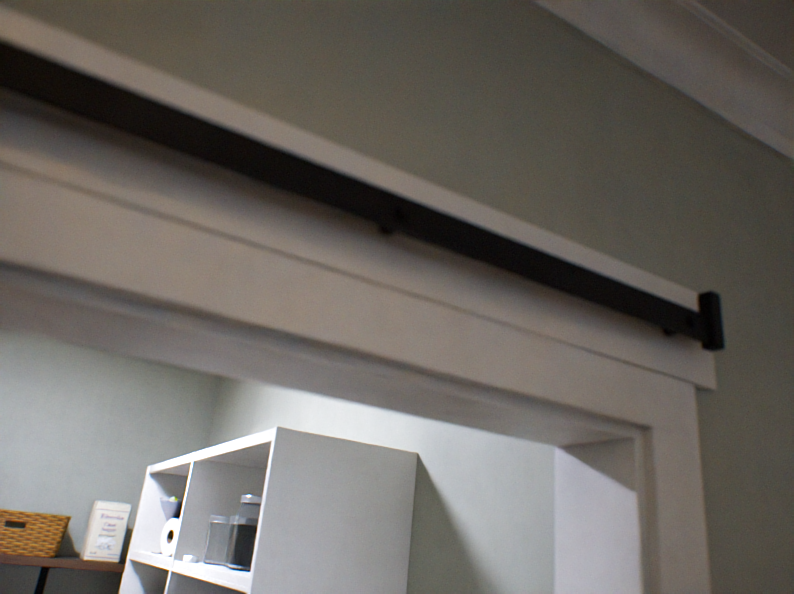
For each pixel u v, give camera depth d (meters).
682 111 1.109
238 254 0.598
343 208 0.625
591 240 0.890
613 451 0.850
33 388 2.908
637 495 0.800
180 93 0.611
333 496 1.422
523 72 0.916
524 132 0.881
